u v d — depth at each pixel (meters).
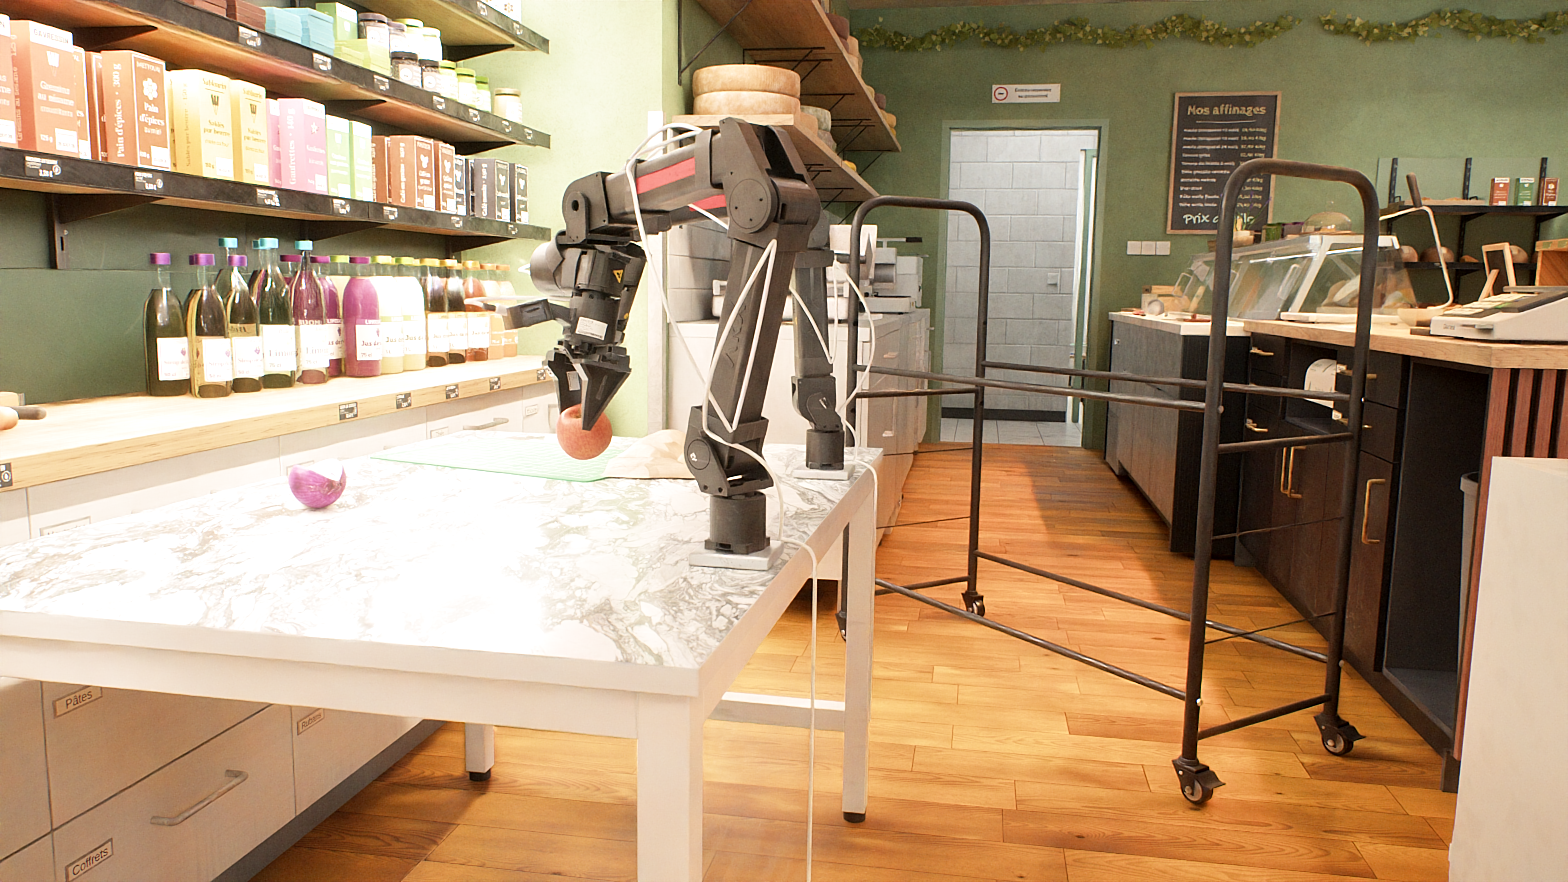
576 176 3.293
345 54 2.253
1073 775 2.396
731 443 1.172
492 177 2.951
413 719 2.336
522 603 1.047
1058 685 2.944
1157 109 7.091
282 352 2.158
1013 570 4.155
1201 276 7.175
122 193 1.836
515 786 2.300
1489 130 6.781
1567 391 2.156
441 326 2.777
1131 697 2.865
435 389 2.331
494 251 3.367
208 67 2.140
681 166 1.189
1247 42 6.950
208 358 1.960
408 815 2.168
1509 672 1.719
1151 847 2.089
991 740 2.576
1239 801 2.285
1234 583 4.019
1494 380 2.180
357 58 2.297
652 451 1.849
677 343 3.377
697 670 0.877
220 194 1.855
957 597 3.776
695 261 3.644
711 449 1.184
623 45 3.218
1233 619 3.571
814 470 1.757
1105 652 3.221
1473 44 6.736
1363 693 2.921
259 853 1.950
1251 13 6.925
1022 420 9.004
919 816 2.197
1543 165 6.733
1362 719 2.741
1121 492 5.828
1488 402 2.202
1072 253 8.780
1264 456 3.909
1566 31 6.642
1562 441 2.169
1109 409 6.681
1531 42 6.629
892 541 4.603
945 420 8.956
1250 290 6.621
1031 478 6.222
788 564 1.227
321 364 2.269
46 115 1.529
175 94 1.841
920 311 6.002
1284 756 2.512
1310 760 2.493
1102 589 3.075
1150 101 7.092
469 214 2.977
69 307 1.909
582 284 1.287
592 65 3.241
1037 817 2.201
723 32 3.922
